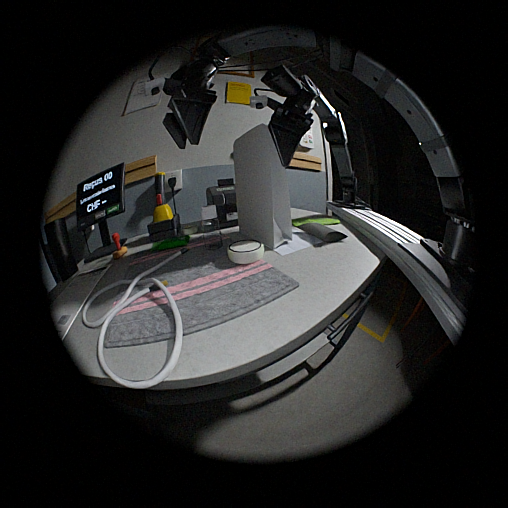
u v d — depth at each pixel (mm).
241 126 583
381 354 529
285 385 558
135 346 75
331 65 56
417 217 2096
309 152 833
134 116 266
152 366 63
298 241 322
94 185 227
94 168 244
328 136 374
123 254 299
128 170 374
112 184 290
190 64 72
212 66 86
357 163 1433
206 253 281
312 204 971
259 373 500
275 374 489
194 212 625
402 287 1100
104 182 261
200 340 106
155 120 353
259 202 291
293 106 182
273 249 290
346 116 1022
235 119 552
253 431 222
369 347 647
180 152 498
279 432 207
